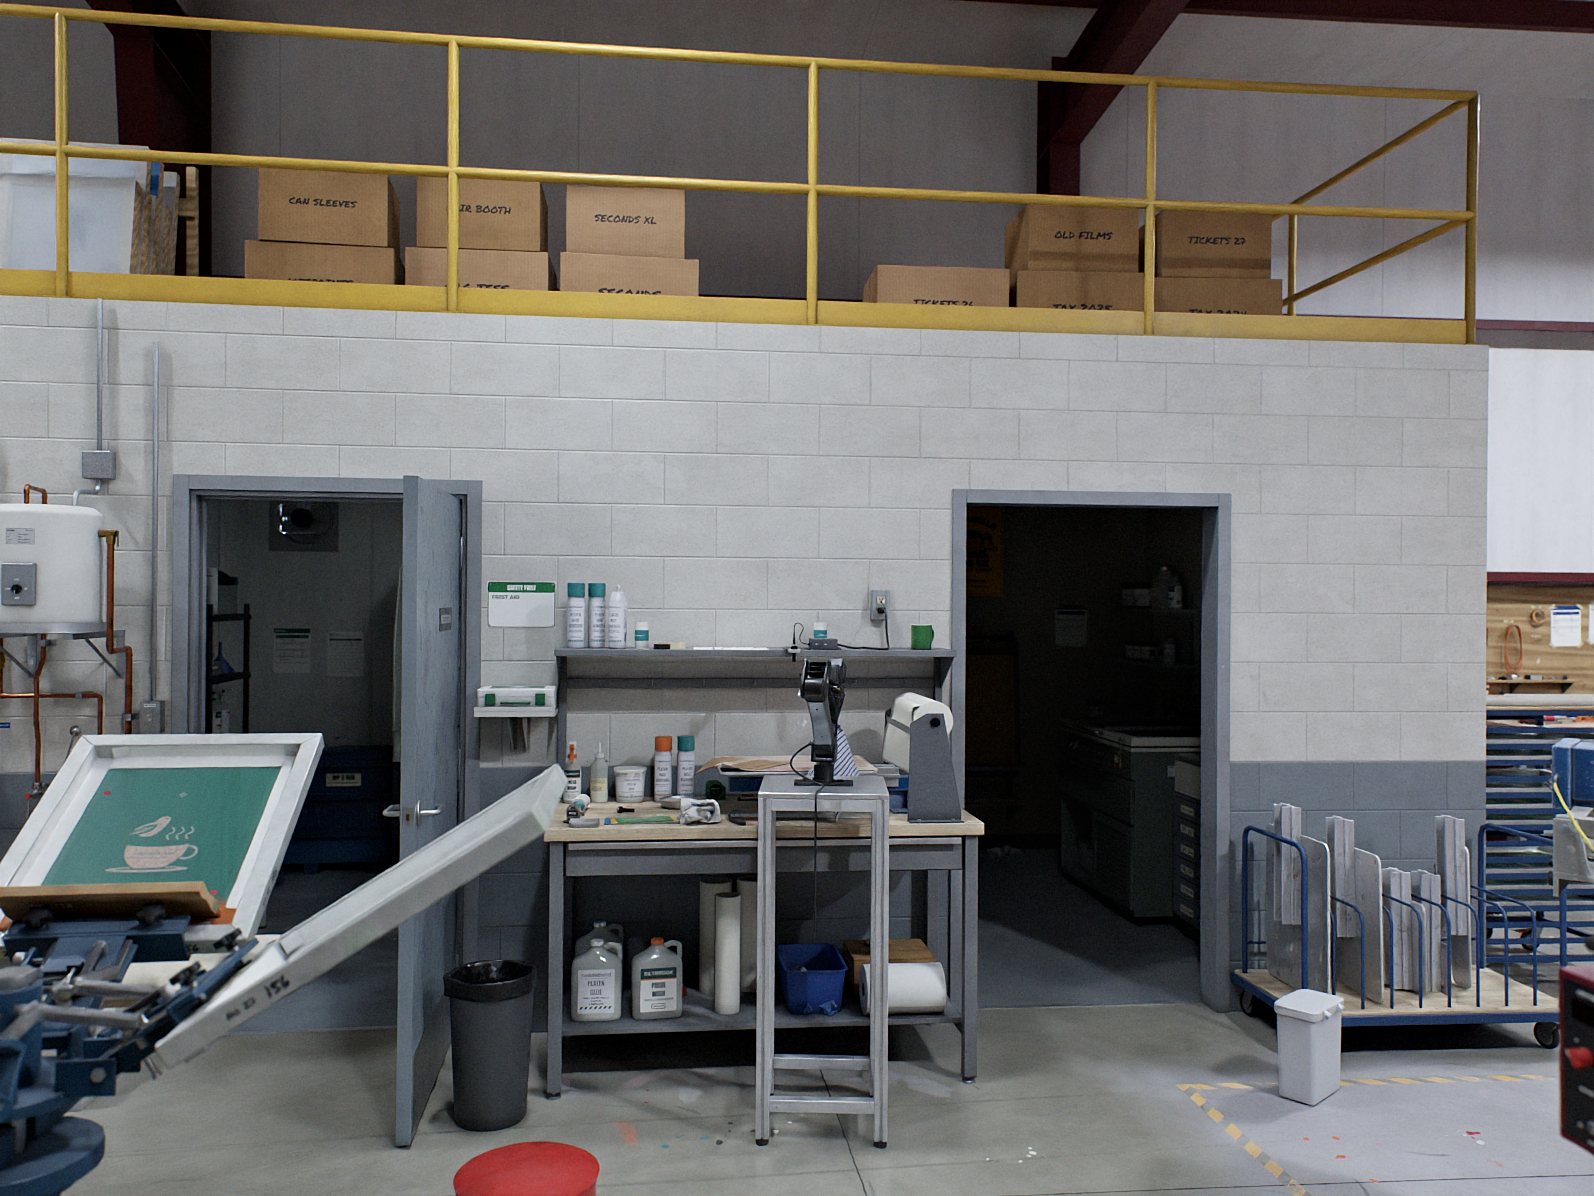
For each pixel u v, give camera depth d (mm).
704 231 8031
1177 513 7878
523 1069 3932
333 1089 4196
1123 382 5006
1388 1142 3863
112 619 4328
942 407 4921
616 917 4772
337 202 5076
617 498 4774
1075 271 5421
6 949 2234
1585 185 8731
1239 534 5061
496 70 7883
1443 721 5160
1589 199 8735
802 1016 4346
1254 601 5068
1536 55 8158
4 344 4525
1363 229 8547
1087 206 5039
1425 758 5151
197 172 5637
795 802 3775
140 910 2307
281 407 4633
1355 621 5117
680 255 5257
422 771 3878
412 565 3749
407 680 3746
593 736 4762
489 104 7877
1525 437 8681
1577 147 8725
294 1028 4780
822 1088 4218
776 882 4843
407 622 3747
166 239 5407
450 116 4736
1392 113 8571
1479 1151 3814
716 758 4544
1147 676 8326
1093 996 5220
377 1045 4601
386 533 7801
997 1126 3931
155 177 5355
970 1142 3814
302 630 7739
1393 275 8571
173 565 4576
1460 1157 3770
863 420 4884
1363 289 8547
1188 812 6027
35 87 7573
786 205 8093
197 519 4618
